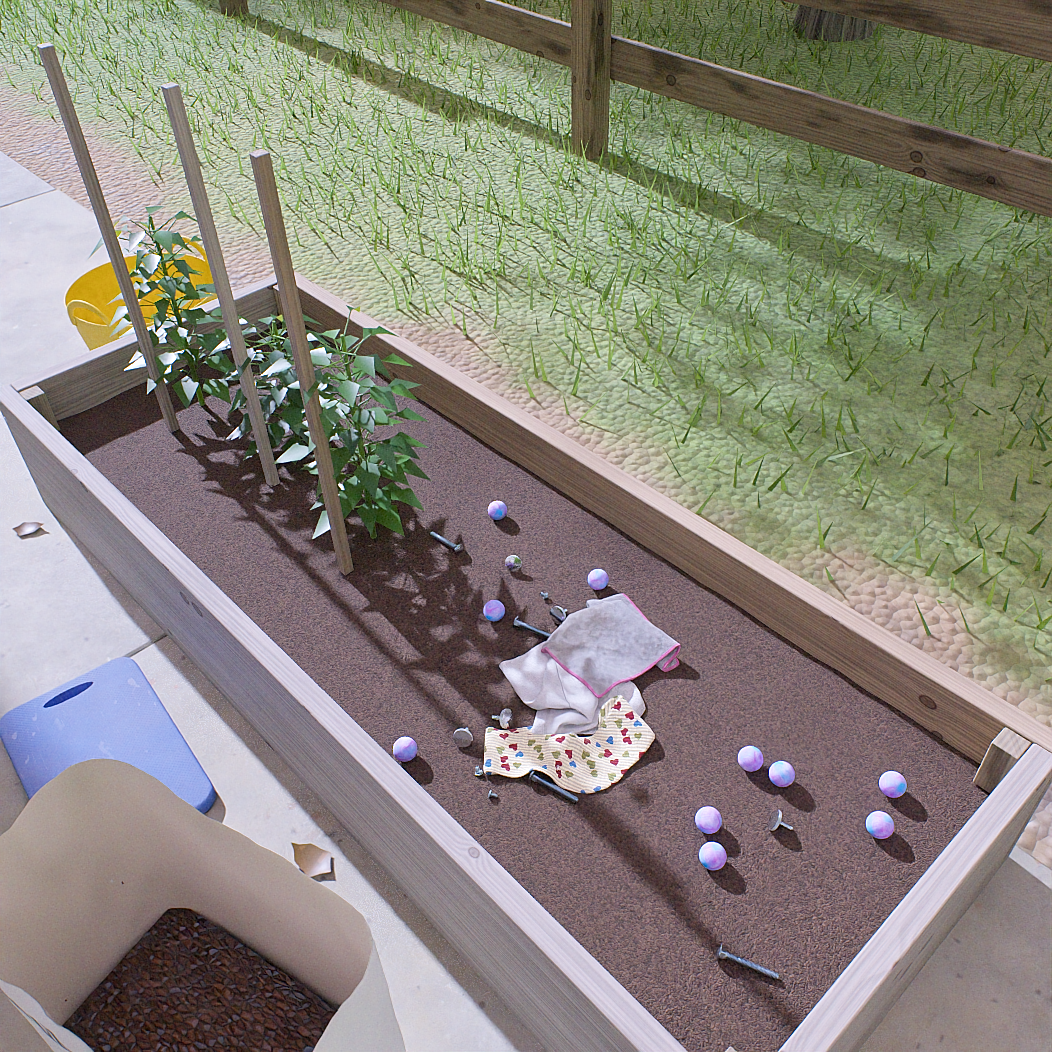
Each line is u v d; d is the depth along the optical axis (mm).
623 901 1329
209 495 1959
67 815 1084
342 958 1078
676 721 1539
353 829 1595
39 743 1749
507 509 1906
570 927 1306
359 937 982
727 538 1683
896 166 2889
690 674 1606
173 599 1752
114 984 1217
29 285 2988
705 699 1566
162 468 2026
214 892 1203
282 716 1579
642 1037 1108
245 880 1092
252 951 1241
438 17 3997
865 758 1481
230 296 1694
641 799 1442
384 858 1537
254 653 1527
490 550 1824
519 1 4868
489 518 1889
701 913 1316
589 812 1428
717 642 1650
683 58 3243
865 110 2879
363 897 1554
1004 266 2960
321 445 1590
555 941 1188
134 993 1207
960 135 2724
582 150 3622
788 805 1428
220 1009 1189
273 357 1813
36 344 2749
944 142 2757
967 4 2551
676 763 1483
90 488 1824
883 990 1192
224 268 1661
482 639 1670
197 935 1258
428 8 4015
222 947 1246
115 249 1833
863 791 1440
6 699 1857
